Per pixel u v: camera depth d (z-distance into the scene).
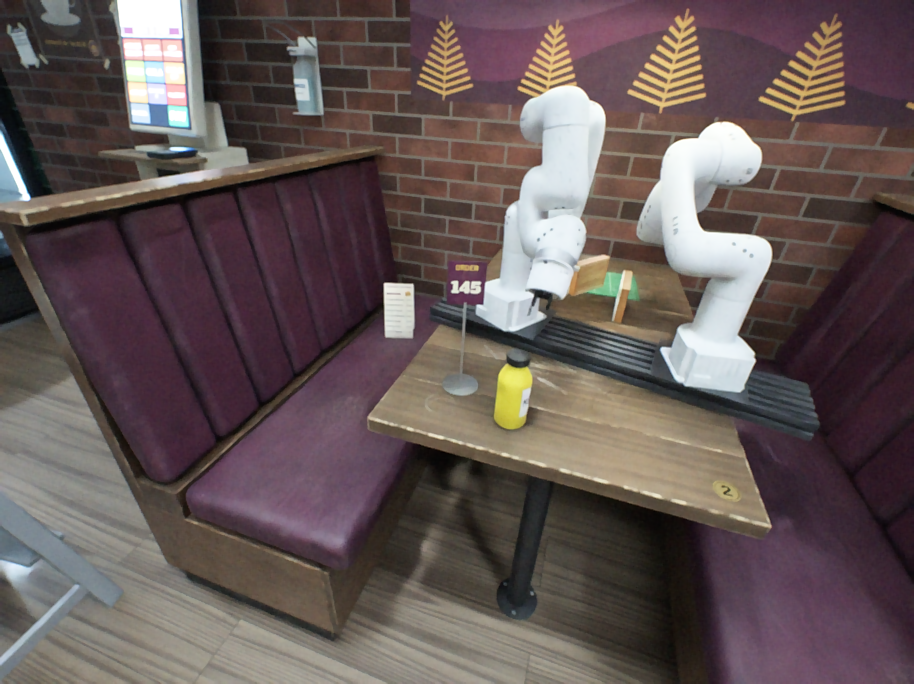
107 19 1.828
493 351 0.990
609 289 1.351
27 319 2.468
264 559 0.964
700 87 1.309
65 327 0.782
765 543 0.907
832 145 1.276
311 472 1.014
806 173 1.327
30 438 1.667
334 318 1.499
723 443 0.754
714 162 0.781
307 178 1.333
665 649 1.128
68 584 1.197
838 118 1.243
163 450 0.931
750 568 0.855
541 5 1.338
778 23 1.190
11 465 1.548
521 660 1.089
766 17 1.192
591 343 0.966
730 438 0.767
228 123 1.879
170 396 0.939
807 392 0.837
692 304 1.619
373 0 1.478
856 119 1.232
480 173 1.639
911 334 1.043
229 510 0.926
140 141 2.076
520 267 0.958
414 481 1.396
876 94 1.195
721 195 1.425
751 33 1.217
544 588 1.253
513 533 1.407
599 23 1.314
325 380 1.337
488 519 1.449
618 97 1.387
